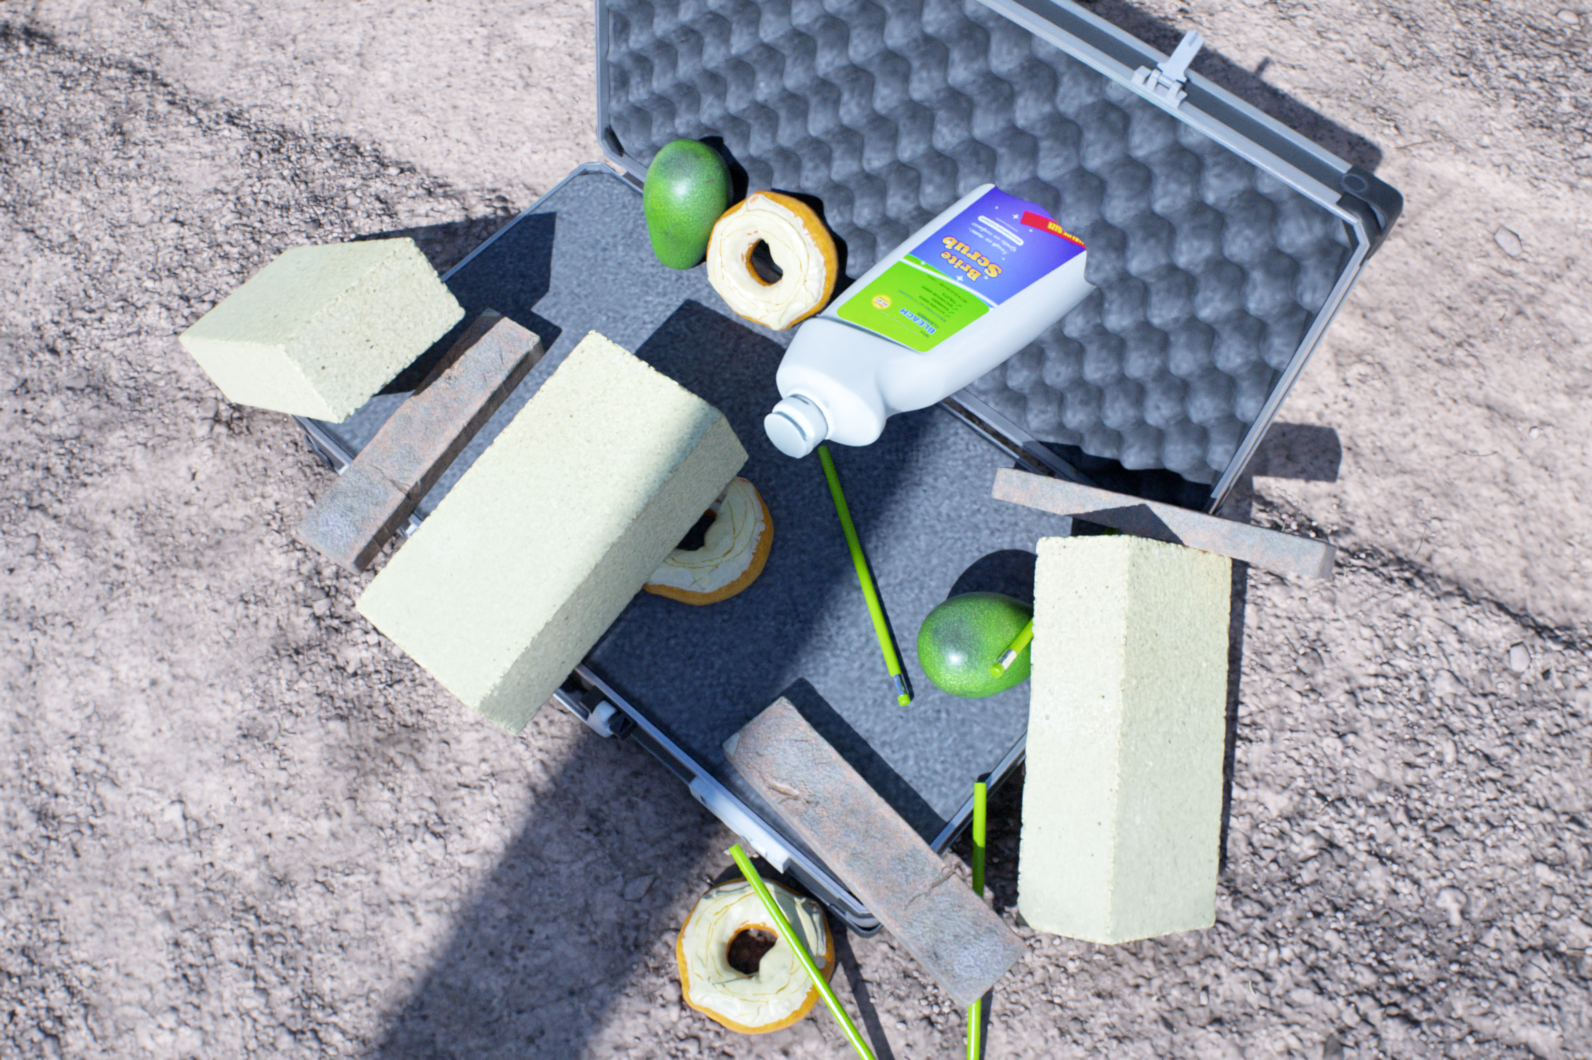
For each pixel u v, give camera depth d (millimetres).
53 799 894
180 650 946
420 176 1146
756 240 951
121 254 1111
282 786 901
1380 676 936
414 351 887
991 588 888
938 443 938
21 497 1003
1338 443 1023
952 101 815
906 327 758
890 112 838
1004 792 900
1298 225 691
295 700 929
